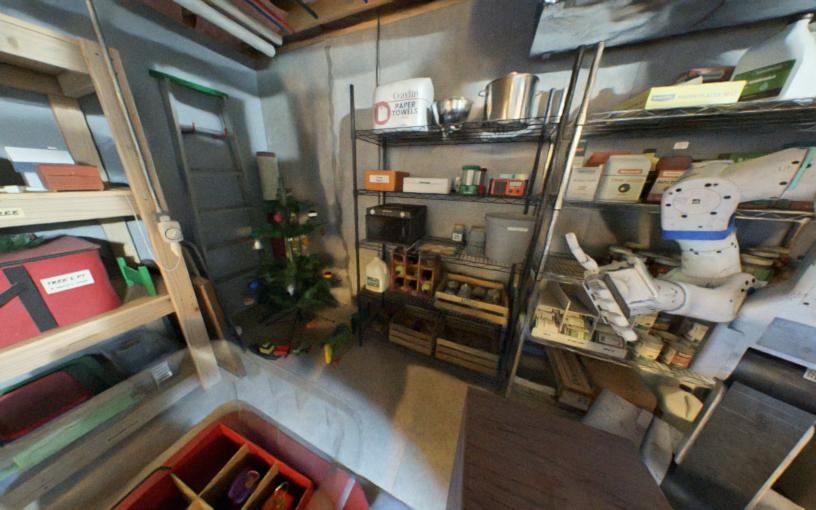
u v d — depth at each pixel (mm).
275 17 1379
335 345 1599
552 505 128
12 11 960
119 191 930
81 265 899
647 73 1023
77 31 1110
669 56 983
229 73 1744
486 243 1224
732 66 838
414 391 1372
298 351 1594
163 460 450
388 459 1036
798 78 645
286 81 1823
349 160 1795
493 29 1200
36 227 1086
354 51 1532
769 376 470
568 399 1189
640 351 1008
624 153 969
